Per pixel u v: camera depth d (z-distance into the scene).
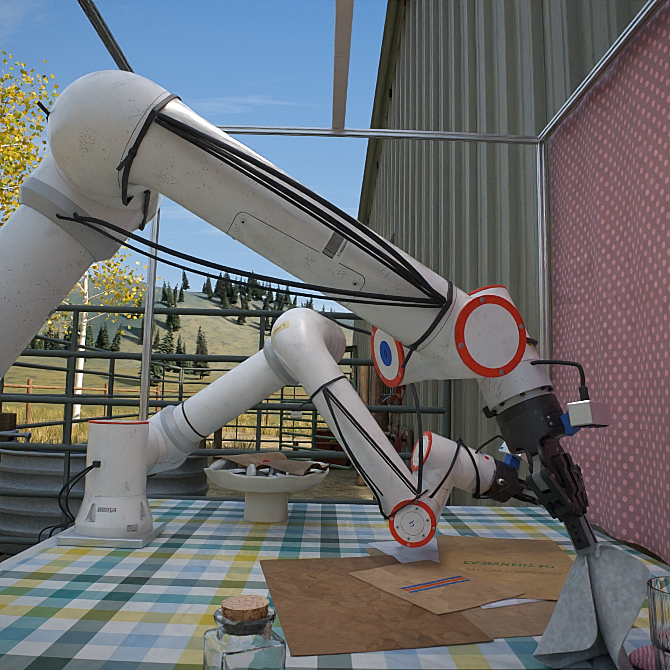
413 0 5.116
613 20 1.563
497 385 0.688
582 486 0.689
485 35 2.828
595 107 1.413
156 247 0.531
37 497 3.114
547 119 2.111
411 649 0.676
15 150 14.892
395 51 6.112
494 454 2.613
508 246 2.425
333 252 0.532
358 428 1.015
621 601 0.597
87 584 0.869
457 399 3.252
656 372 1.122
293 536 1.228
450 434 3.236
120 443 1.129
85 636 0.680
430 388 4.072
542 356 1.651
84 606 0.777
